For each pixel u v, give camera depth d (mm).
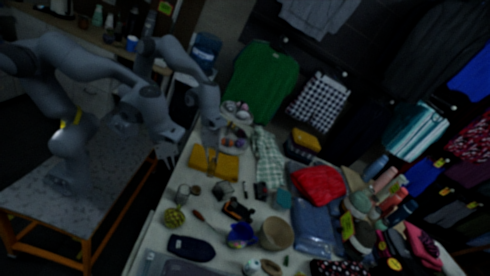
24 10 1468
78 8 1824
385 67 1640
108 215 1531
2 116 1692
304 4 1466
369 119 1995
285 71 1804
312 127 2360
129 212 1630
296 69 1789
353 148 2190
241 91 1929
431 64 1529
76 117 817
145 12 1829
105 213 983
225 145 1513
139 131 1512
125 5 1800
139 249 815
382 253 1335
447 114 2140
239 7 1787
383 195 1879
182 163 1287
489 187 2255
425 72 1565
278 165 1626
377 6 1678
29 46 606
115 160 1238
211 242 988
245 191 1323
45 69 666
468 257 3517
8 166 1433
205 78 1058
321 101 1920
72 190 951
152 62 1192
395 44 1582
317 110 1978
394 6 1664
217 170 1330
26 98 1934
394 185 1649
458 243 3377
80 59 628
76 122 819
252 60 1773
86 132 847
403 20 1578
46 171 984
